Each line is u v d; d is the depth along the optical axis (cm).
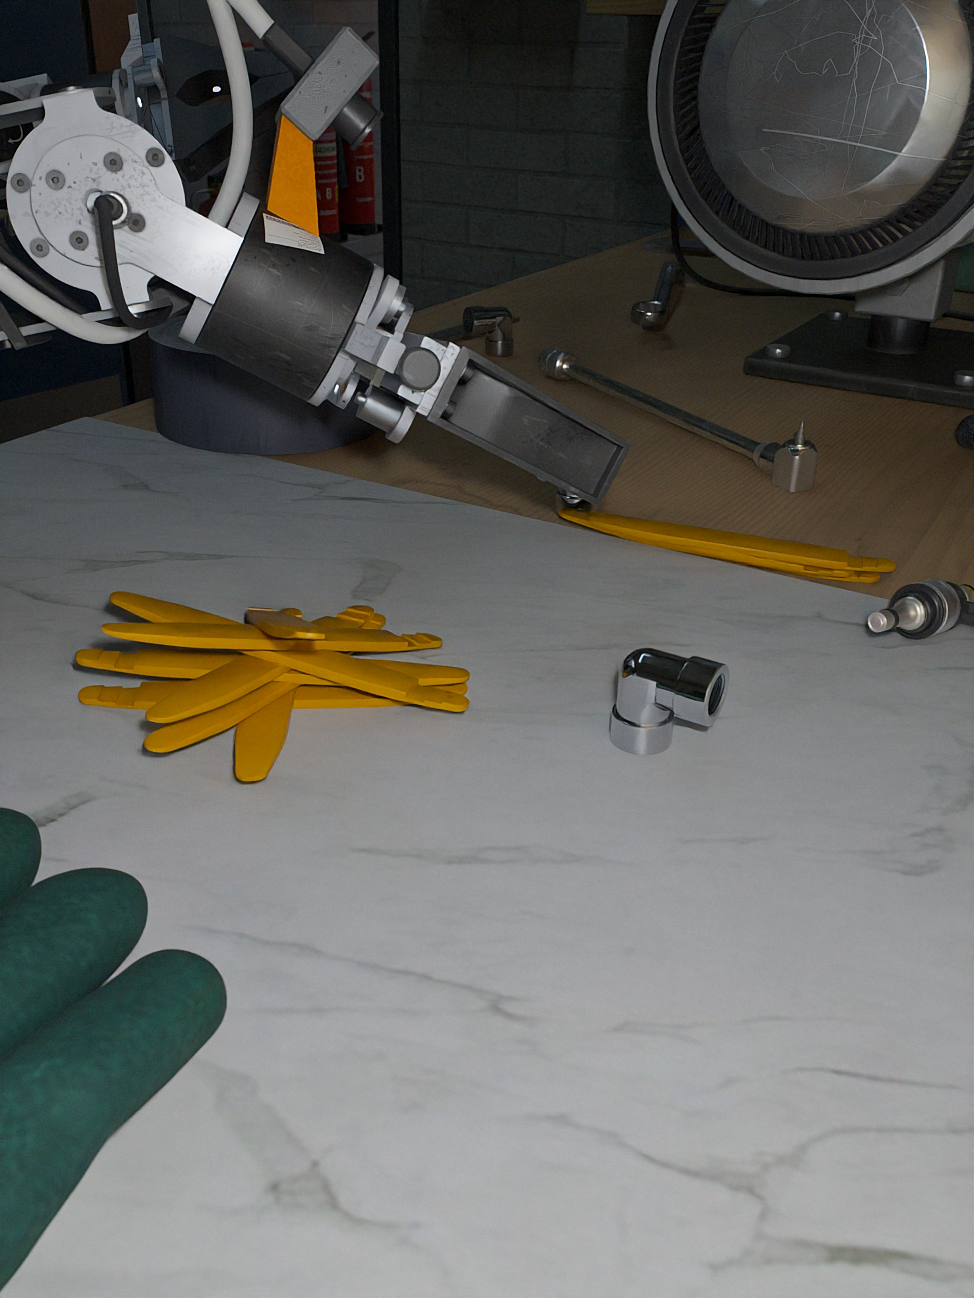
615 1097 25.8
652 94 60.4
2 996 24.4
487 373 42.1
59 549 51.3
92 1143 22.5
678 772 36.9
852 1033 27.5
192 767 36.8
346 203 454.8
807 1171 24.2
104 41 289.6
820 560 49.9
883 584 50.1
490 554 51.5
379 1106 25.5
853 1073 26.5
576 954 29.7
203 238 40.6
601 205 232.6
